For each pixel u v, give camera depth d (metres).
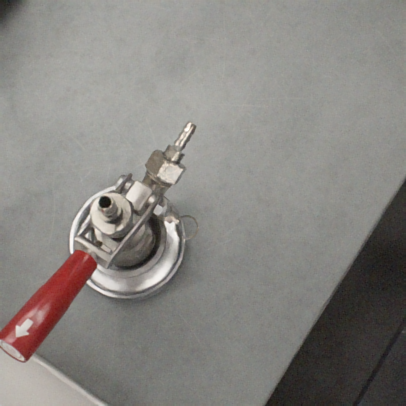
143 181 0.511
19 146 0.588
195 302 0.565
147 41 0.610
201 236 0.576
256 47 0.611
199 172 0.587
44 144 0.589
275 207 0.582
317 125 0.597
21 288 0.564
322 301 0.567
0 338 0.408
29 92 0.598
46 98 0.597
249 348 0.559
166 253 0.552
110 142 0.591
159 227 0.530
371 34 0.615
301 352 1.461
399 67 0.609
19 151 0.587
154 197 0.482
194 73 0.605
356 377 1.453
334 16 0.618
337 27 0.616
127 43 0.609
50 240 0.573
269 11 0.618
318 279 0.571
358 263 1.501
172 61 0.606
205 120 0.596
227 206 0.582
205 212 0.580
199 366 0.555
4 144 0.588
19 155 0.587
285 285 0.569
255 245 0.575
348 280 1.494
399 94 0.604
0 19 0.611
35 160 0.586
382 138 0.596
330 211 0.582
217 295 0.566
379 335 1.472
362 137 0.596
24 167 0.585
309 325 0.563
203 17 0.615
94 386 0.550
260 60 0.608
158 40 0.610
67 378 0.528
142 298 0.553
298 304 0.566
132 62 0.605
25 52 0.605
